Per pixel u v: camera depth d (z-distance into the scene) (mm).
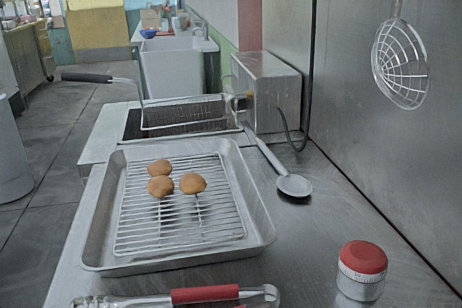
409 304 486
